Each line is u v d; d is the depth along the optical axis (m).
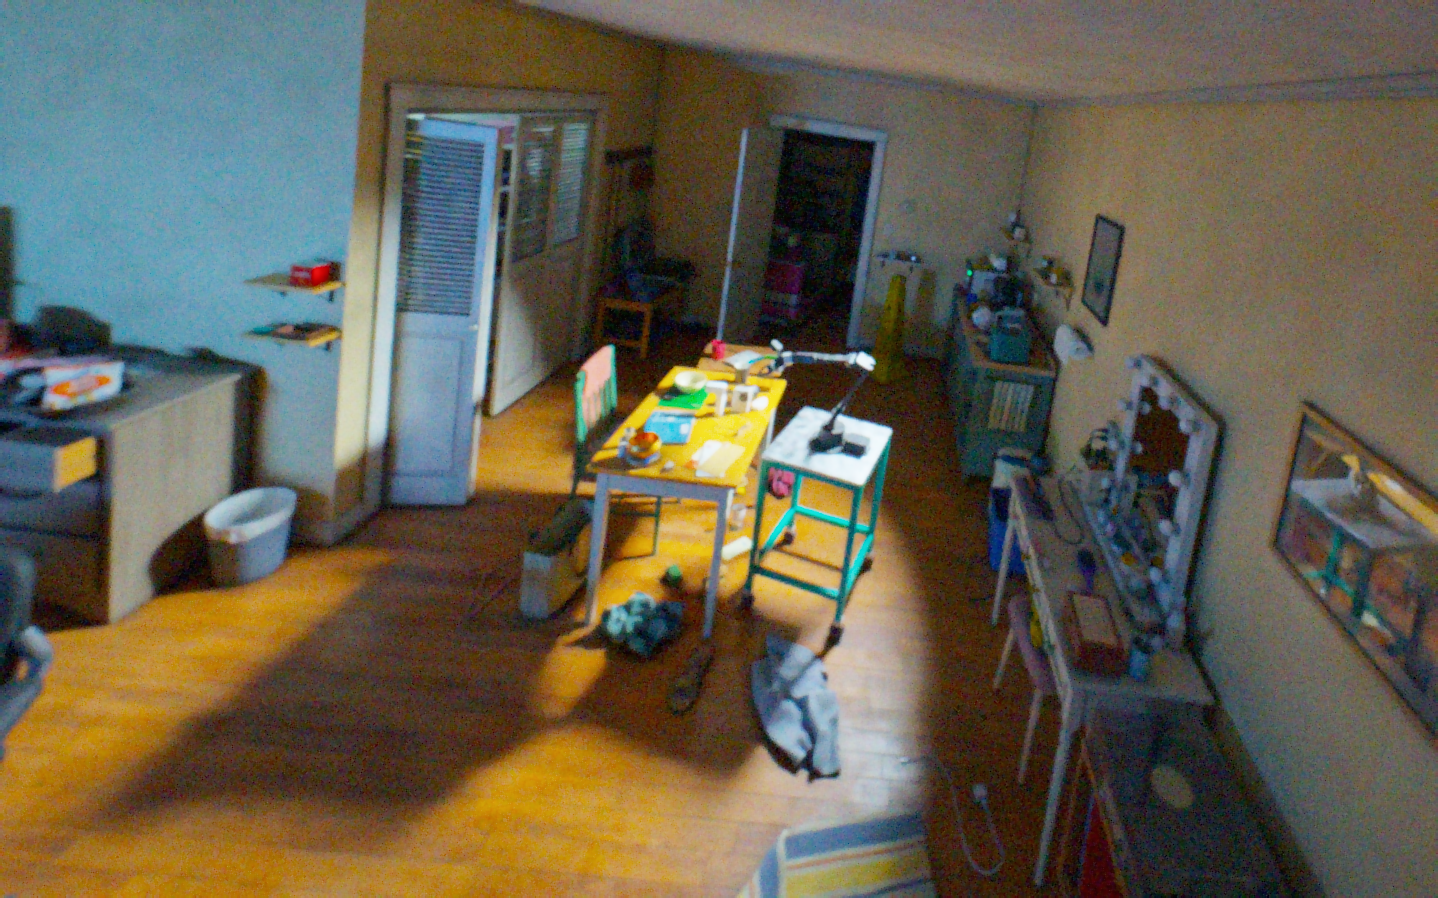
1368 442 1.428
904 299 5.266
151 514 2.317
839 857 1.877
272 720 2.015
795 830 1.922
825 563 3.065
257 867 1.664
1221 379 2.059
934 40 2.173
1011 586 3.102
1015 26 1.606
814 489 3.629
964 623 2.829
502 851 1.775
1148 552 2.218
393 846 1.750
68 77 2.500
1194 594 2.030
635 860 1.801
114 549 2.215
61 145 2.526
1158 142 2.852
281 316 2.624
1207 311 2.211
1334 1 0.928
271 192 2.570
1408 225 1.408
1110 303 3.130
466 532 2.913
